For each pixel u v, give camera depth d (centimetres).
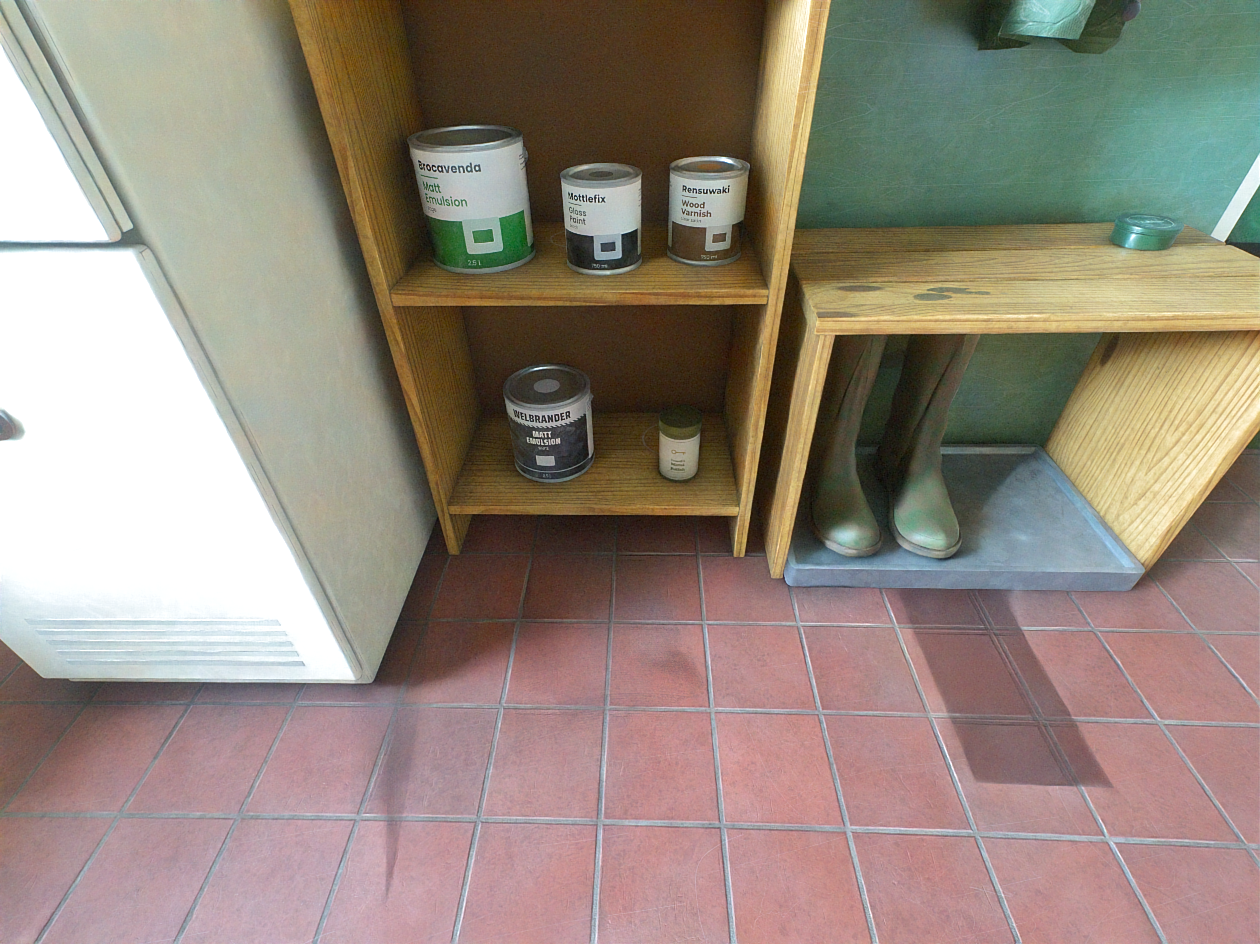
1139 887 71.0
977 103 91.7
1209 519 116.3
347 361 81.7
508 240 85.0
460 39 88.1
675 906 70.0
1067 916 68.9
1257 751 82.7
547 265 88.1
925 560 104.8
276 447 66.2
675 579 107.3
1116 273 83.4
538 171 98.5
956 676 91.7
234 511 65.9
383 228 80.0
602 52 88.5
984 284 81.8
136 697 92.0
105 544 69.7
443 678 94.7
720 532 116.1
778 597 103.8
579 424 105.1
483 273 86.2
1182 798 78.3
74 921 71.8
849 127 94.0
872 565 102.3
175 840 76.7
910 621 99.5
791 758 82.7
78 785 82.3
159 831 78.9
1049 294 78.9
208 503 65.3
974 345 98.4
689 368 120.0
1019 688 90.1
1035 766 81.4
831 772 81.2
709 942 67.4
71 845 76.7
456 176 78.3
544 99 92.3
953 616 100.1
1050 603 101.8
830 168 97.6
